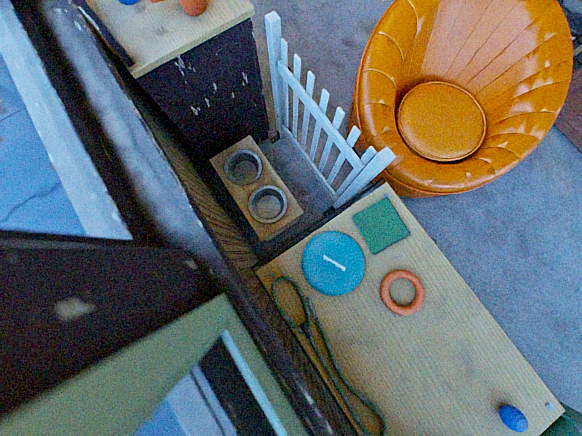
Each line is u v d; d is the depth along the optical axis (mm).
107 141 517
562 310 1294
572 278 1329
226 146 1317
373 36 1012
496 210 1413
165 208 485
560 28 935
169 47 687
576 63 1523
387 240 714
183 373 220
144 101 1038
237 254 880
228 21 708
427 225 1397
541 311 1294
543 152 1488
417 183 1125
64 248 207
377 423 625
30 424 106
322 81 1604
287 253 719
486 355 657
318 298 692
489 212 1411
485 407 631
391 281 679
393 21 970
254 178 1145
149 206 486
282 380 411
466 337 667
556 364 1238
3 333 134
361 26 1697
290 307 687
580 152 1487
